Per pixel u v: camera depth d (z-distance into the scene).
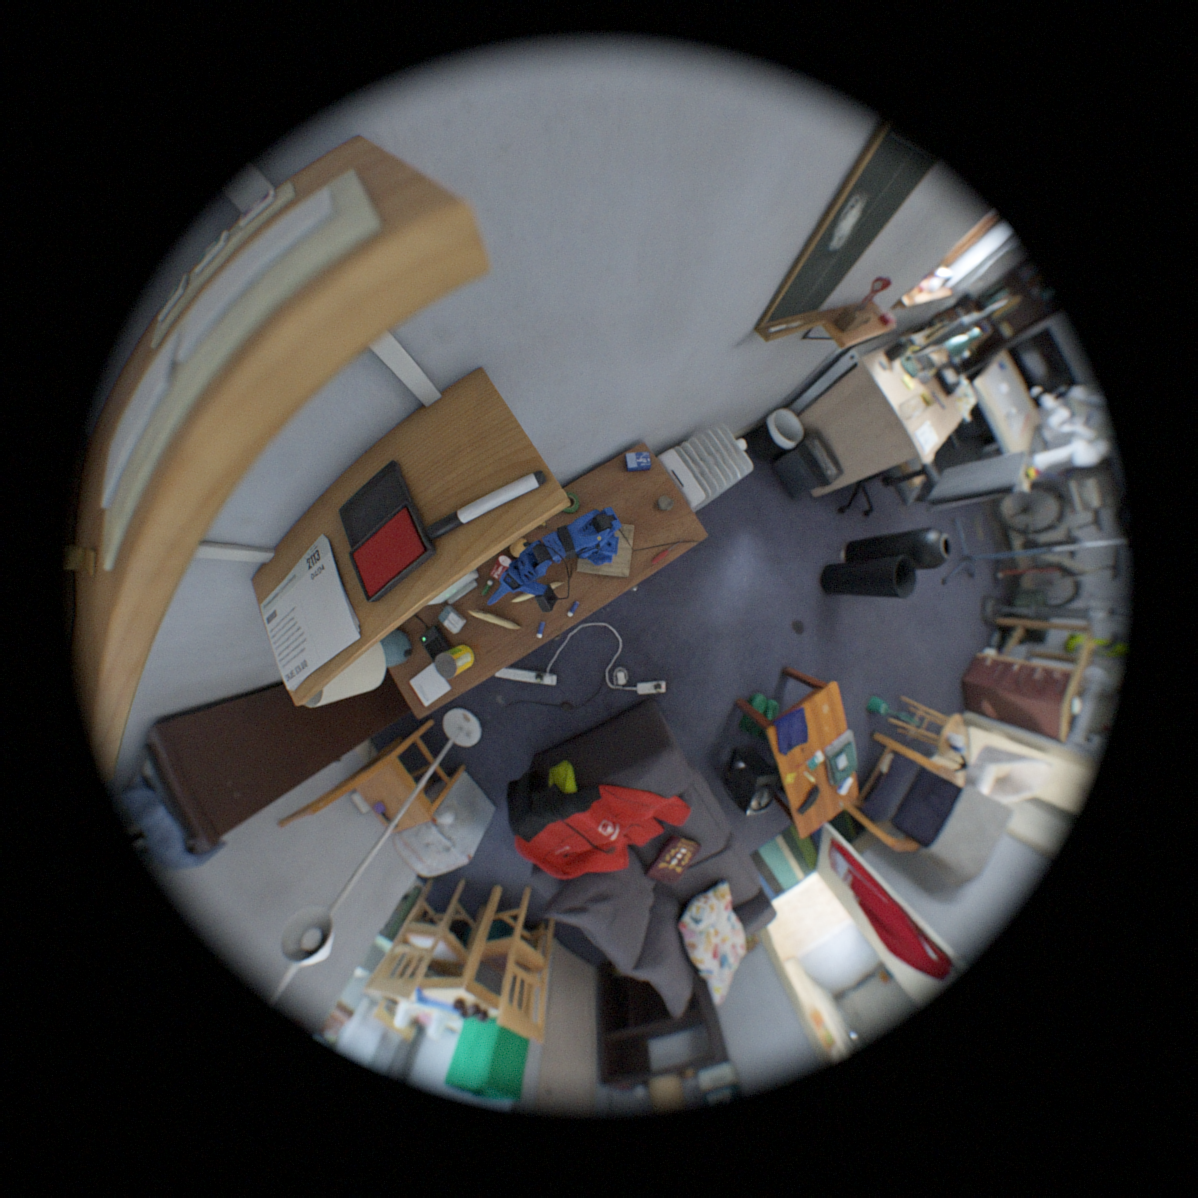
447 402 0.252
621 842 0.875
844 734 0.988
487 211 0.111
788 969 1.159
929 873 0.734
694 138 0.090
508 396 0.329
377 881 0.801
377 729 0.805
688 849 0.886
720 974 0.583
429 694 0.692
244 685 0.410
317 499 0.248
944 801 0.826
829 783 0.983
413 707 0.697
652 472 0.727
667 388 0.538
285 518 0.230
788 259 0.259
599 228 0.159
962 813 0.686
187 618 0.181
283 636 0.234
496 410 0.251
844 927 1.261
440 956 0.854
